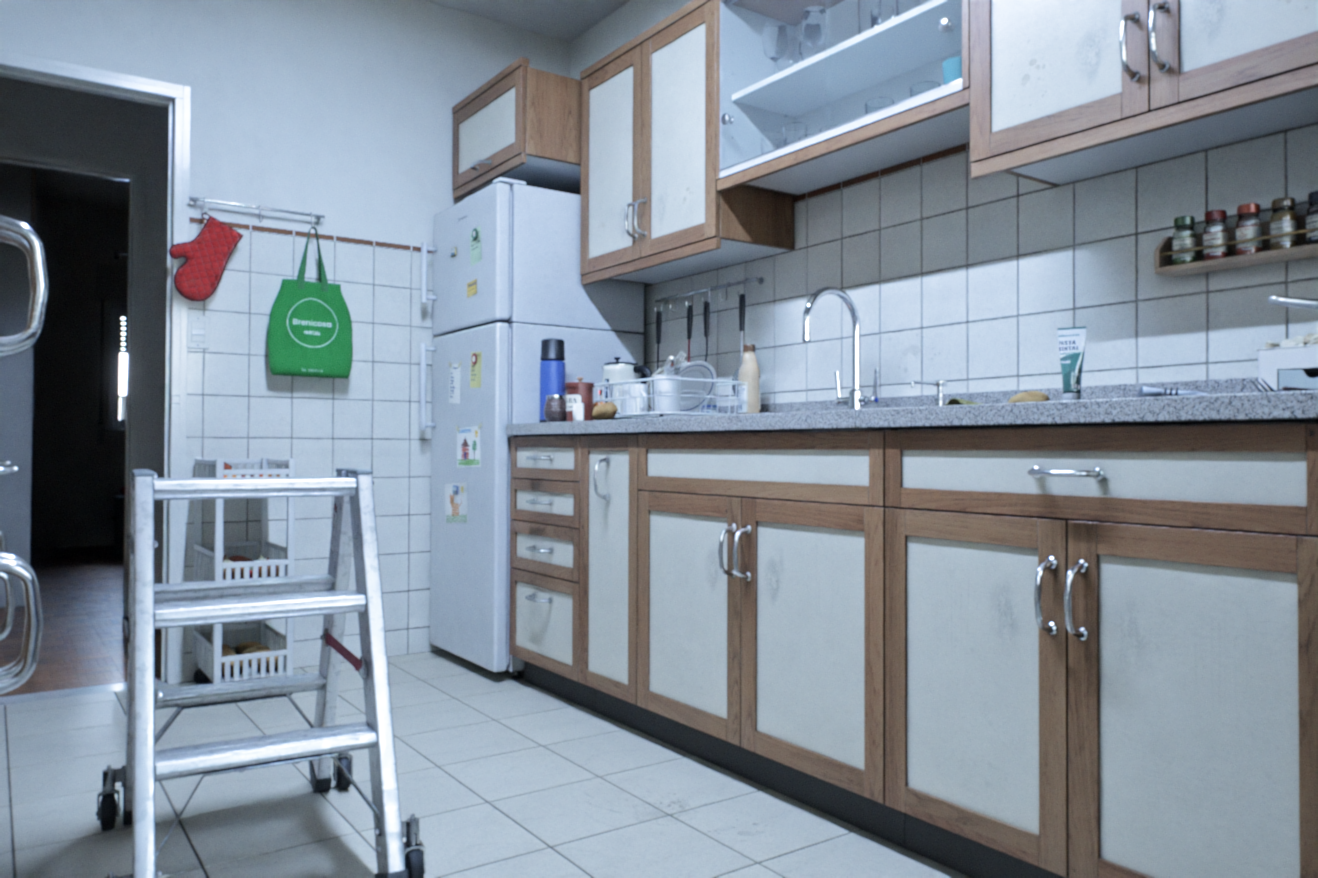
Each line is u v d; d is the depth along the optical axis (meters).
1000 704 1.708
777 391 3.083
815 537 2.096
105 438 7.174
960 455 1.785
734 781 2.340
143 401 4.275
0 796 2.221
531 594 3.150
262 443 3.460
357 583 1.905
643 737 2.693
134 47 3.238
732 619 2.315
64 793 2.241
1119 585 1.531
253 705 3.010
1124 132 1.816
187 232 3.321
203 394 3.351
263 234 3.471
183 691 2.050
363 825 2.059
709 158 2.863
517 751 2.564
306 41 3.568
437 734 2.714
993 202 2.429
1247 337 1.931
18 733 2.708
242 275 3.428
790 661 2.155
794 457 2.154
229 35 3.413
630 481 2.692
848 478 2.017
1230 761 1.391
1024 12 1.999
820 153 2.484
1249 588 1.373
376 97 3.719
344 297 3.637
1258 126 1.856
